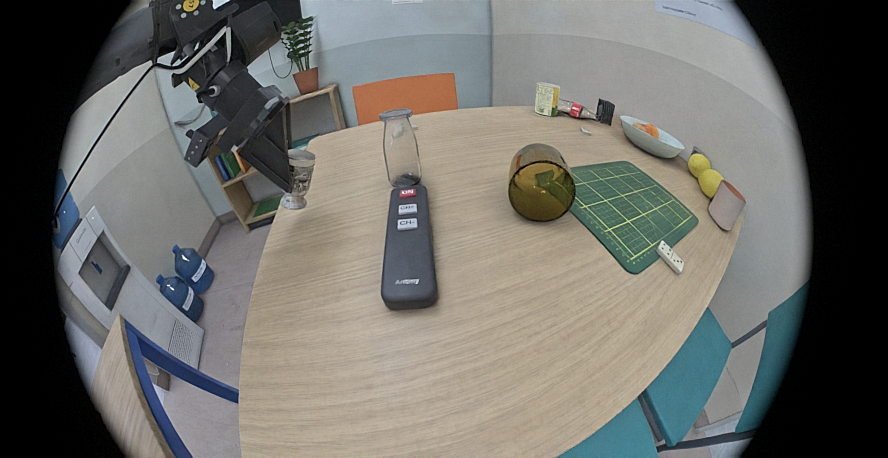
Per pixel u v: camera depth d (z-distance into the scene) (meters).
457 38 1.279
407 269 0.201
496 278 0.212
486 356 0.159
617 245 0.221
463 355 0.162
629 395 0.109
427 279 0.192
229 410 0.566
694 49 0.221
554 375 0.139
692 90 0.317
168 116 0.824
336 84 1.215
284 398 0.132
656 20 0.290
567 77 0.879
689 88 0.325
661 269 0.188
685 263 0.185
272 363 0.154
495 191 0.315
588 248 0.227
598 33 0.572
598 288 0.189
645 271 0.191
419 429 0.122
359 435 0.117
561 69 0.890
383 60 1.280
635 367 0.124
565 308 0.180
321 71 1.200
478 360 0.158
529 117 0.592
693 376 0.240
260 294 0.209
